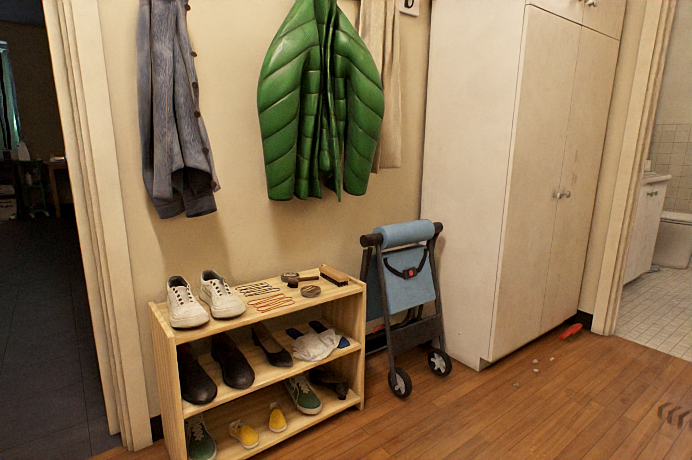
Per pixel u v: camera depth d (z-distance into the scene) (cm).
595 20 175.0
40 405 158.3
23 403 159.4
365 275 164.4
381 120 146.4
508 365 189.4
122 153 117.1
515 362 192.1
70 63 108.2
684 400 164.9
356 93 141.5
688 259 333.9
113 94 112.9
